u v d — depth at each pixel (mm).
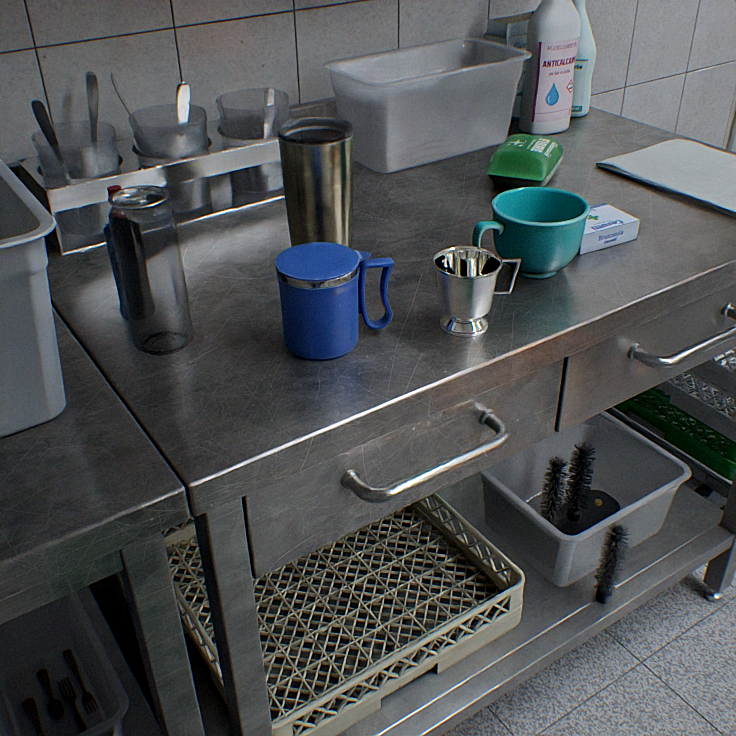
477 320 929
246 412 818
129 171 1123
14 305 722
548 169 1252
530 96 1454
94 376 876
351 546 1586
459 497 1693
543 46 1400
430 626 1427
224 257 1104
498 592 1458
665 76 1892
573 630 1415
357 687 1330
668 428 1873
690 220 1174
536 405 1029
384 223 1185
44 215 725
